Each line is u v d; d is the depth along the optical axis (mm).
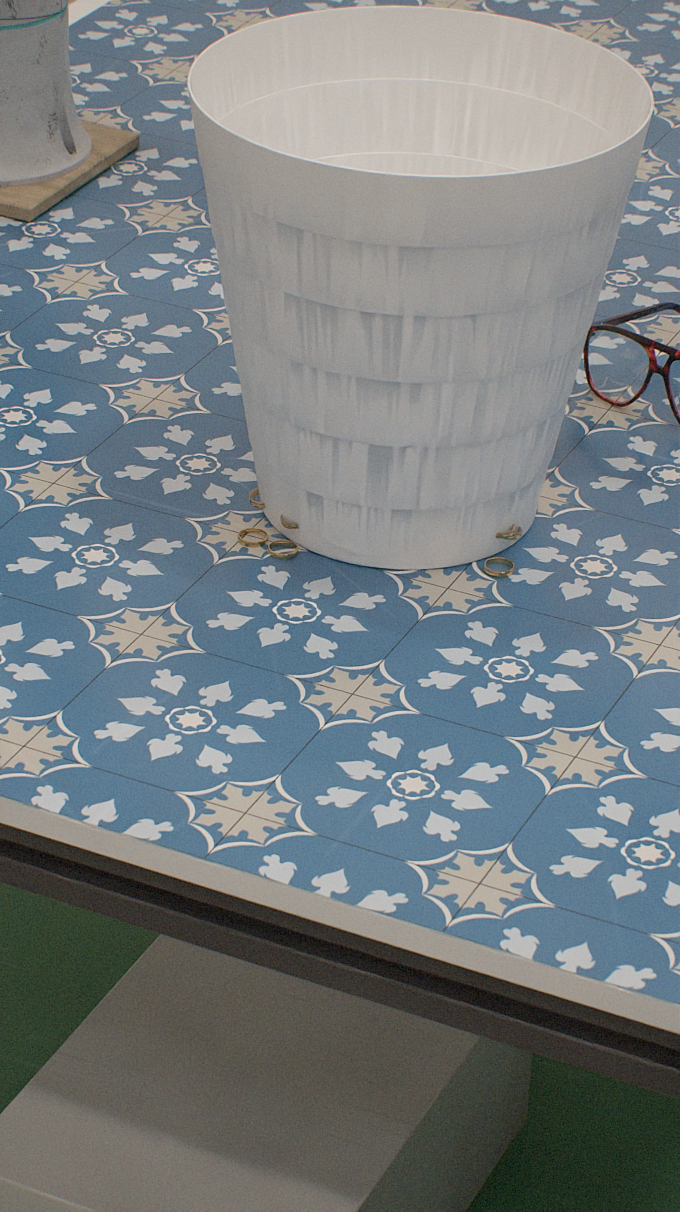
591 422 2123
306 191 1779
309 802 1716
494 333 1833
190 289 2281
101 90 2613
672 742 1783
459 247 1784
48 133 2409
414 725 1787
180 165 2480
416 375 1841
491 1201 2445
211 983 2389
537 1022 1636
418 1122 2259
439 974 1645
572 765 1758
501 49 1989
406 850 1680
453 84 2005
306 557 1949
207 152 1839
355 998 2380
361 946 1660
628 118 1916
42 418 2096
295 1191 2188
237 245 1851
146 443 2071
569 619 1896
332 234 1789
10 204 2371
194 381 2152
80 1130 2234
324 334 1838
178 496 2010
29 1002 2638
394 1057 2320
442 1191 2359
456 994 1654
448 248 1785
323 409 1874
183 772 1736
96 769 1735
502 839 1693
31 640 1850
